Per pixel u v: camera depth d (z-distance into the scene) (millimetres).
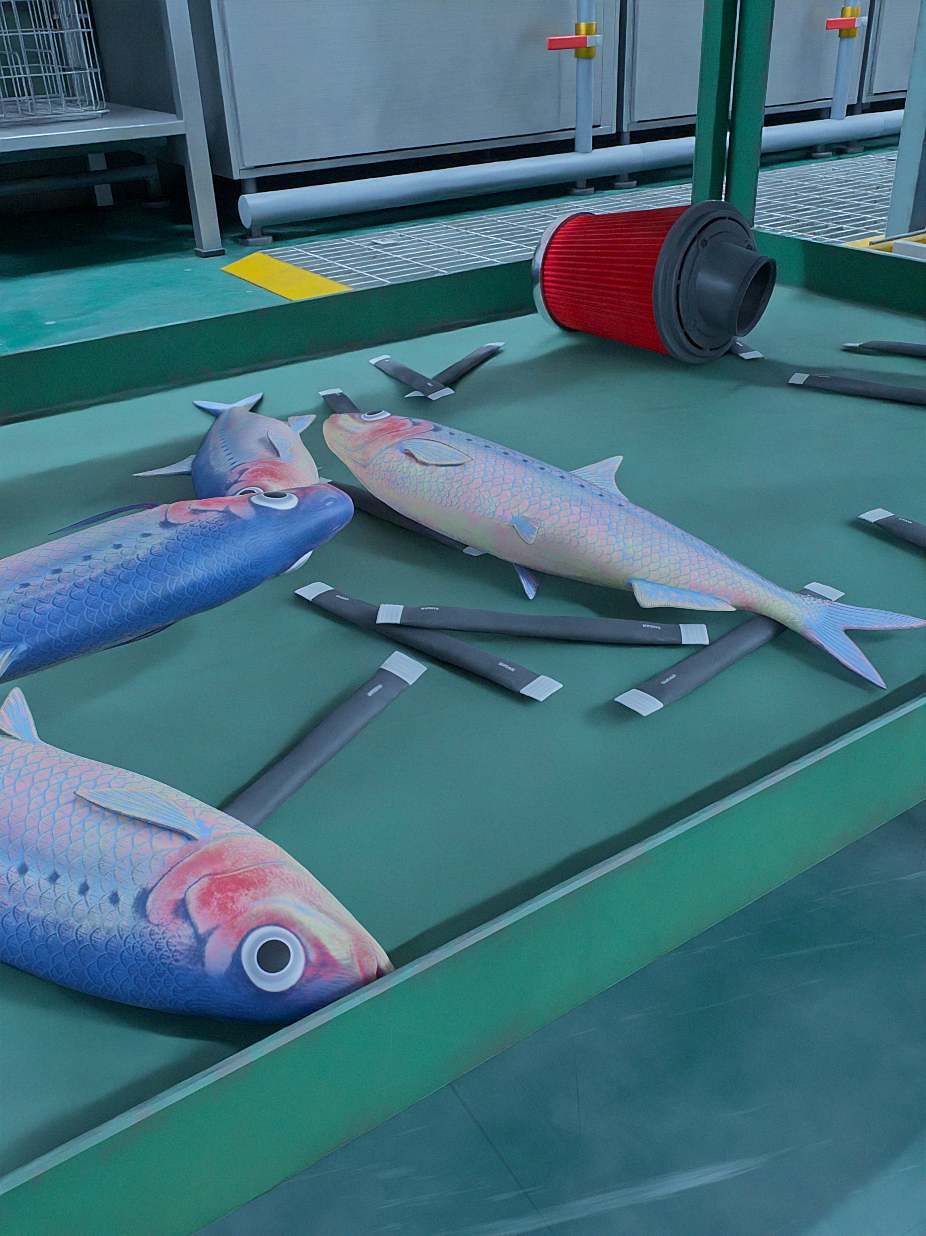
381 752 316
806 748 311
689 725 323
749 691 337
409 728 326
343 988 215
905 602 381
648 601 365
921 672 343
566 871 271
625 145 2235
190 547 293
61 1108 218
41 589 281
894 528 420
